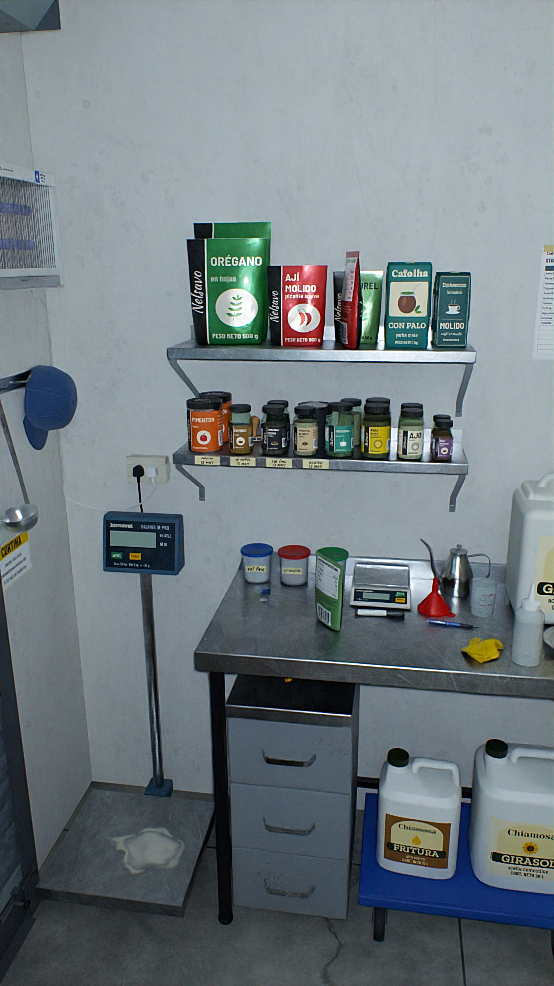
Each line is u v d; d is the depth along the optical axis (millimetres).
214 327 2015
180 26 1965
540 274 2000
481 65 1881
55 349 2284
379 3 1877
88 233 2164
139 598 2495
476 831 2082
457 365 2106
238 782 2023
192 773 2672
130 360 2256
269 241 2030
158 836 2385
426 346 1914
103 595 2514
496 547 2244
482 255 2011
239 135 2020
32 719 2268
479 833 2062
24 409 2141
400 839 2085
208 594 2448
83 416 2334
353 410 2192
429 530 2262
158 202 2106
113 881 2214
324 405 2110
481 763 2105
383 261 2056
